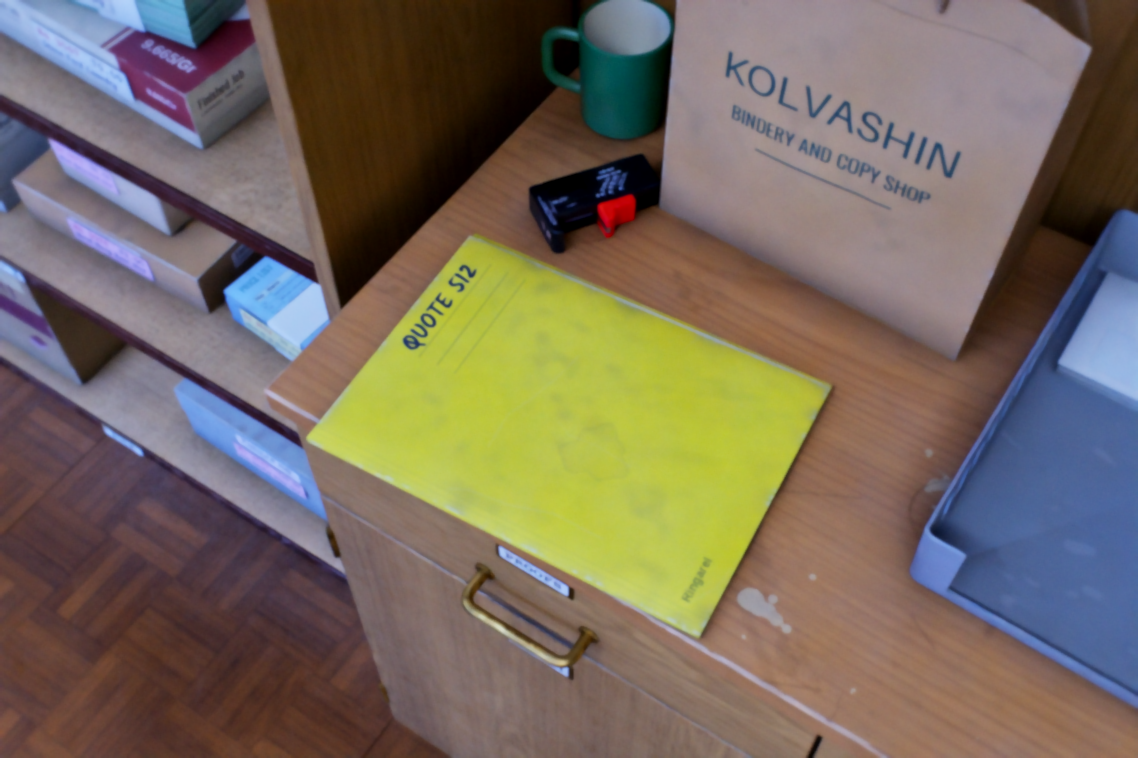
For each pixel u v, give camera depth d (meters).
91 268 1.440
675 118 0.931
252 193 1.043
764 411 0.895
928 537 0.771
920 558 0.795
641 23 1.048
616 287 0.970
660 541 0.833
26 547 1.708
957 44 0.743
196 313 1.401
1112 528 0.841
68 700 1.581
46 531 1.723
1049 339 0.918
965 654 0.792
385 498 0.961
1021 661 0.789
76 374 1.735
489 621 0.921
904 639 0.798
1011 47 0.726
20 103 1.108
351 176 0.945
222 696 1.584
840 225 0.899
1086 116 0.852
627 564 0.823
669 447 0.877
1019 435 0.885
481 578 0.942
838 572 0.826
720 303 0.961
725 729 0.901
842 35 0.782
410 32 0.924
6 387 1.866
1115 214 0.928
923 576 0.808
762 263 0.985
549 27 1.113
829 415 0.900
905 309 0.922
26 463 1.788
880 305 0.936
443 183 1.076
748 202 0.939
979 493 0.857
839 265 0.930
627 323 0.942
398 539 1.013
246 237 1.027
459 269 0.974
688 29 0.860
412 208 1.049
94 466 1.785
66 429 1.822
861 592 0.817
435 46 0.963
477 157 1.108
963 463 0.801
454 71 1.005
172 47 1.056
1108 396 0.901
